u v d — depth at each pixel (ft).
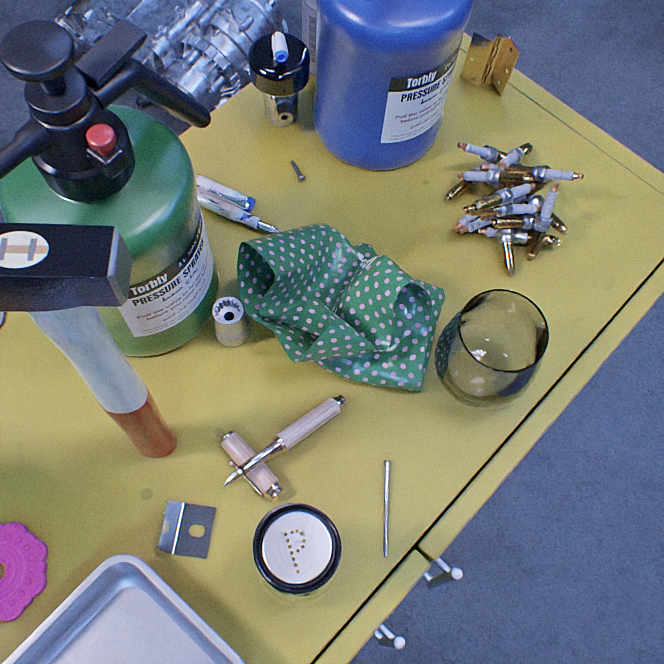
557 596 4.897
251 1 5.812
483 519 5.075
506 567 4.954
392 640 2.435
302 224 2.225
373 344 1.922
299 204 2.253
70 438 1.923
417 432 1.982
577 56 6.852
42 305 1.024
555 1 7.125
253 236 2.199
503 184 2.242
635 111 6.624
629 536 5.084
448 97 2.456
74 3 5.797
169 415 1.963
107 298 1.025
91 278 0.974
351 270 2.139
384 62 1.880
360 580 1.821
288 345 1.896
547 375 2.071
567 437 5.348
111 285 0.993
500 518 5.084
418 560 1.857
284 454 1.938
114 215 1.511
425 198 2.288
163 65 5.743
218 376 2.015
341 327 1.813
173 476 1.898
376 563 1.839
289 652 1.746
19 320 2.048
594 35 6.972
